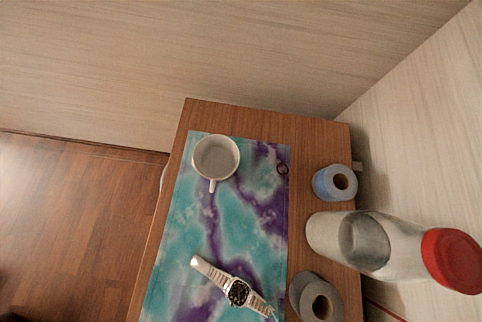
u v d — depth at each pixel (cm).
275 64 45.1
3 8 40.2
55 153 131.5
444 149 29.3
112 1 35.7
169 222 34.8
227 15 35.4
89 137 122.7
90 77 59.8
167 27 39.4
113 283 110.7
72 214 120.3
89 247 115.4
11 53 53.7
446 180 28.4
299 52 41.0
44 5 38.3
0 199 119.5
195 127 41.5
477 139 25.5
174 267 32.6
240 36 39.2
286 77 48.7
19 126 119.7
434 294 27.7
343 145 43.3
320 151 42.3
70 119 96.7
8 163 126.7
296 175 40.0
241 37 39.4
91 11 38.2
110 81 60.4
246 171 39.2
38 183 124.4
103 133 111.2
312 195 38.9
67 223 118.5
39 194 122.3
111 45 46.1
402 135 37.0
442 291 26.8
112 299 108.2
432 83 32.7
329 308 29.1
